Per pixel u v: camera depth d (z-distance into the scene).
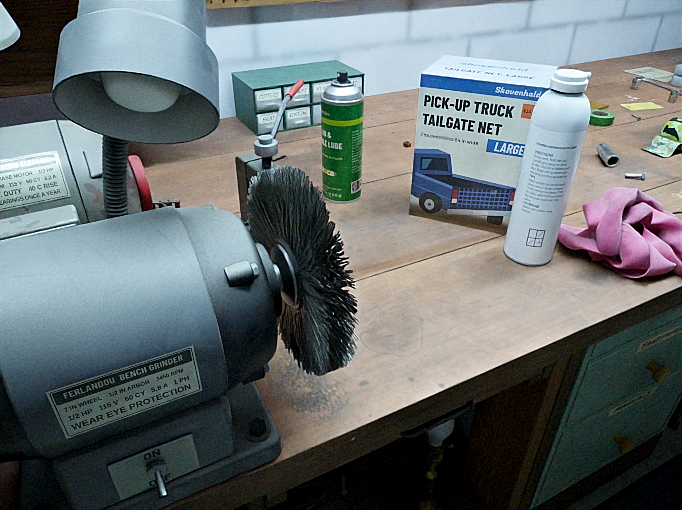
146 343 0.322
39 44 0.741
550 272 0.683
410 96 1.330
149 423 0.376
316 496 1.158
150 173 0.935
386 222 0.791
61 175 0.524
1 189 0.502
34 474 0.409
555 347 0.581
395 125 1.150
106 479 0.370
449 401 0.530
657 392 1.137
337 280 0.370
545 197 0.637
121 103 0.329
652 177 0.929
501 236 0.758
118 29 0.284
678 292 0.664
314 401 0.502
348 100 0.752
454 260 0.705
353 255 0.715
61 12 0.726
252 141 1.066
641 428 1.212
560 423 0.967
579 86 0.574
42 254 0.324
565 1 1.495
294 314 0.449
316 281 0.370
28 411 0.300
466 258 0.710
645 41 1.741
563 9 1.507
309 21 1.178
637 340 0.941
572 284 0.661
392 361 0.547
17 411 0.297
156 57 0.288
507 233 0.705
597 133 1.113
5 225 0.493
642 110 1.244
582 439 1.064
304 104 1.108
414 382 0.522
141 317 0.320
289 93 0.745
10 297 0.302
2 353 0.291
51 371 0.301
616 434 1.149
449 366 0.541
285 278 0.419
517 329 0.589
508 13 1.423
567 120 0.583
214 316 0.338
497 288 0.653
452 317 0.606
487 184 0.732
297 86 0.780
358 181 0.834
